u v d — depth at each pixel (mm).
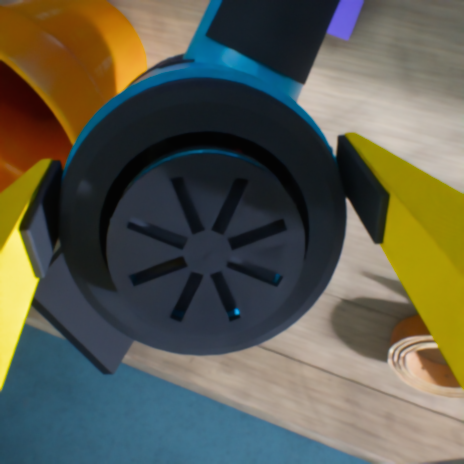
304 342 544
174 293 106
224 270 105
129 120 102
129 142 103
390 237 101
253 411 533
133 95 113
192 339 121
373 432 516
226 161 97
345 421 522
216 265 105
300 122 106
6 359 84
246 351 574
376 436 513
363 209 110
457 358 77
